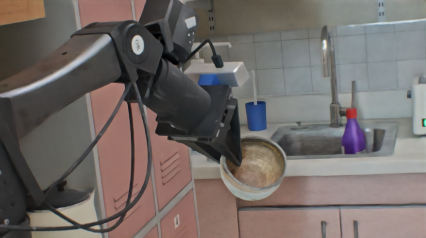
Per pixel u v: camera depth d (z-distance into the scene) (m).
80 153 1.474
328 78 2.837
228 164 1.111
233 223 2.411
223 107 1.004
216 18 2.907
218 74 1.048
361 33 2.774
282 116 2.898
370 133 2.667
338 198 2.329
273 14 2.850
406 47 2.745
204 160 2.453
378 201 2.300
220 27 2.910
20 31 1.454
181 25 0.980
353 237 2.323
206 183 2.407
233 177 1.053
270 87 2.899
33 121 0.771
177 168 1.927
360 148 2.525
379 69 2.784
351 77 2.815
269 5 2.847
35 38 1.449
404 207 2.265
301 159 2.343
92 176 1.478
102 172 1.501
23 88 0.763
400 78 2.772
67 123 1.468
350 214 2.311
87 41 0.861
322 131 2.709
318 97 2.849
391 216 2.280
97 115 1.490
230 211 2.406
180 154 1.956
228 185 1.072
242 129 2.865
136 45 0.894
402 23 2.731
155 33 0.978
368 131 2.667
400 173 2.266
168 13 0.965
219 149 1.050
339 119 2.719
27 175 0.749
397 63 2.764
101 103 1.511
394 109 2.788
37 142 1.492
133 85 0.890
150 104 0.968
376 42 2.767
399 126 2.652
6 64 1.475
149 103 0.966
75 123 1.464
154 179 1.771
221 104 1.006
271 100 2.896
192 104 0.990
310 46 2.830
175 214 1.899
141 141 1.704
